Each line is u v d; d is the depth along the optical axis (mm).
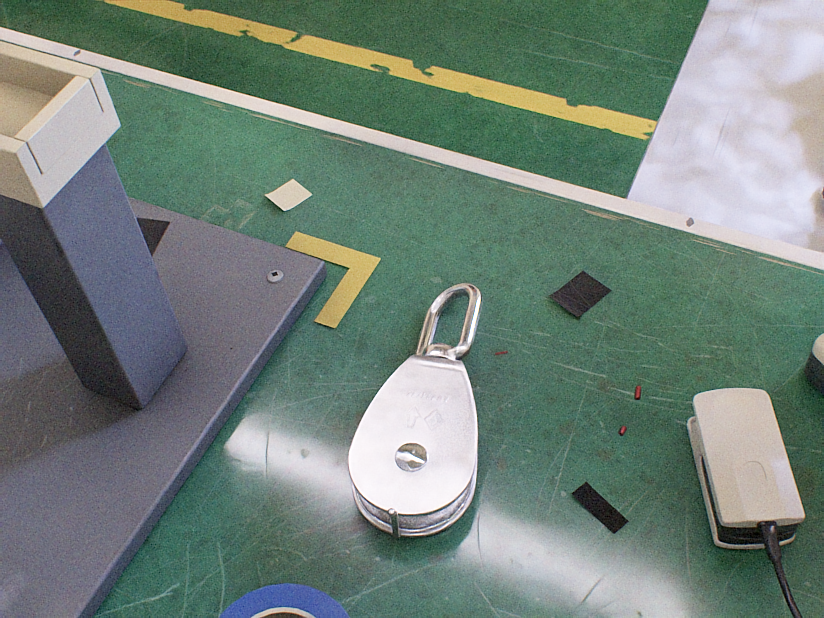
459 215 555
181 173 591
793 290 508
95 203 397
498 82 1853
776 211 740
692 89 828
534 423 471
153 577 437
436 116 1807
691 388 477
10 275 534
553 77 1851
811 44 852
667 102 820
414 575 429
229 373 485
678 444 459
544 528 438
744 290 510
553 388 482
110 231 411
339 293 526
